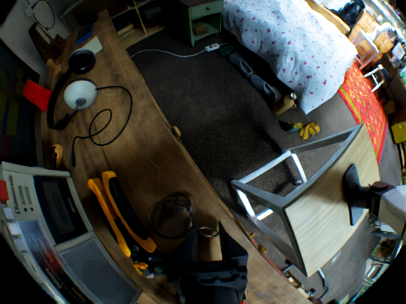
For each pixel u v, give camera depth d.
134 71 0.259
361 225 0.639
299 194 0.241
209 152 0.929
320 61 0.675
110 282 0.091
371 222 0.595
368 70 1.333
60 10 0.387
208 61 1.141
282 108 0.884
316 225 0.204
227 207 0.826
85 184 0.193
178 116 0.998
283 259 0.673
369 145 0.252
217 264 0.094
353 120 1.006
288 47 0.729
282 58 0.791
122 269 0.144
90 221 0.172
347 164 0.240
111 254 0.154
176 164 0.209
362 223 0.645
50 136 0.218
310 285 0.488
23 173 0.072
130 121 0.228
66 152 0.209
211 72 1.106
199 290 0.071
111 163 0.207
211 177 0.883
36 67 0.230
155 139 0.219
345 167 0.239
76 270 0.059
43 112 0.238
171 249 0.168
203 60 1.144
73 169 0.193
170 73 1.105
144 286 0.134
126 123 0.223
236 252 0.108
